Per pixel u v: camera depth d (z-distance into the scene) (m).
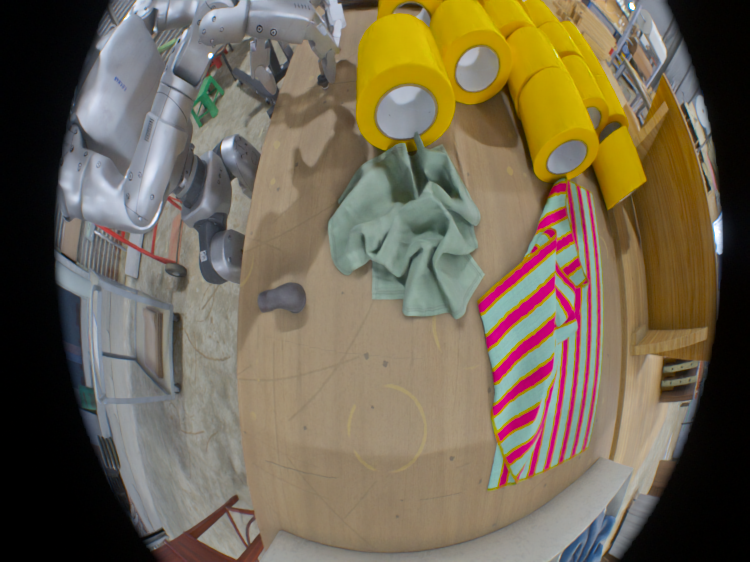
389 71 0.191
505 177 0.299
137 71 0.082
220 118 1.383
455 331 0.248
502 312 0.246
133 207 0.098
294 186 0.297
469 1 0.233
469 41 0.231
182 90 0.118
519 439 0.195
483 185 0.295
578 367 0.222
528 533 0.127
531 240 0.274
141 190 0.103
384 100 0.288
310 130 0.322
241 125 1.332
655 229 0.195
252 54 0.179
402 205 0.272
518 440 0.196
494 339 0.235
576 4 0.379
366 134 0.268
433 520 0.182
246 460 0.198
